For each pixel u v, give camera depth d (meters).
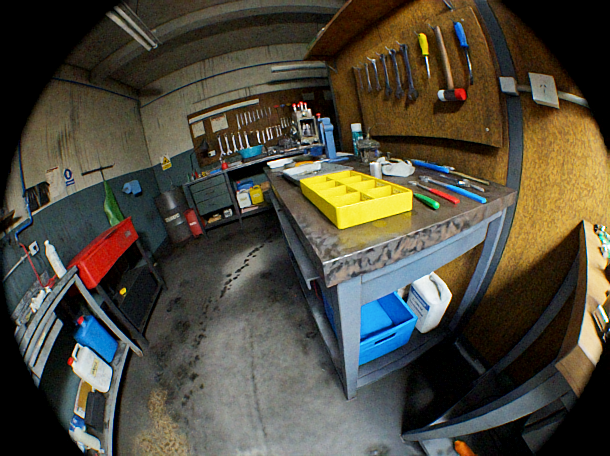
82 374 0.309
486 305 0.521
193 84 2.086
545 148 0.170
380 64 0.575
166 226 2.642
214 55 1.879
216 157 2.881
